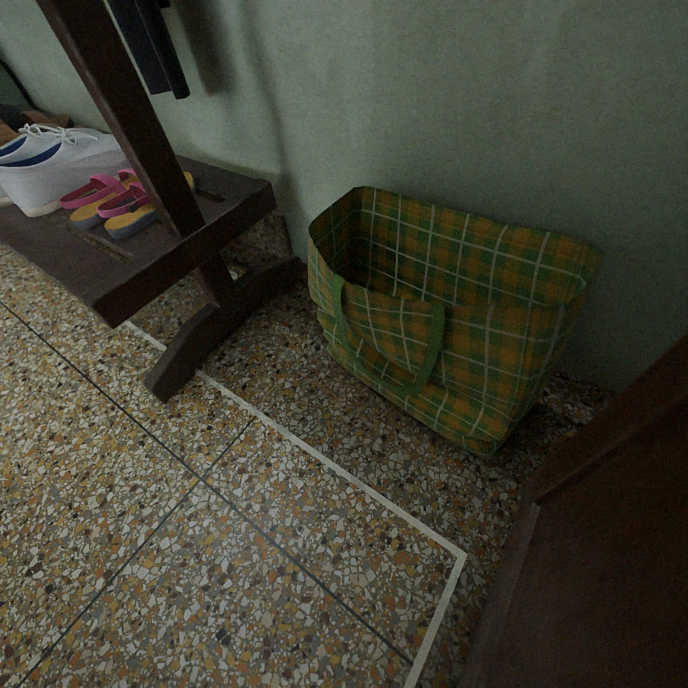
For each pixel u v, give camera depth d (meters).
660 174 0.321
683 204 0.326
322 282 0.421
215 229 0.511
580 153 0.344
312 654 0.364
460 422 0.440
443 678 0.346
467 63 0.347
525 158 0.375
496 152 0.388
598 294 0.433
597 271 0.280
